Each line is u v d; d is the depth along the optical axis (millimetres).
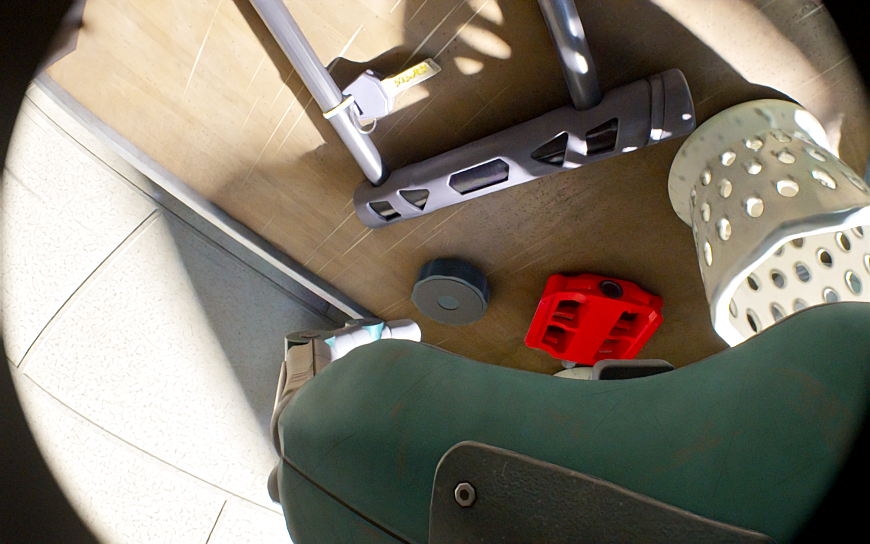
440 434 53
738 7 174
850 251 183
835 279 190
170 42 249
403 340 75
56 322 305
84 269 340
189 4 228
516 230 307
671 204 263
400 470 53
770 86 196
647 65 206
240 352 415
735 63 193
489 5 202
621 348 357
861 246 175
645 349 378
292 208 340
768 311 208
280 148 297
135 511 287
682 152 228
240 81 262
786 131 187
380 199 269
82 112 300
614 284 314
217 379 387
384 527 54
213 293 422
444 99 245
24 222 311
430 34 219
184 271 410
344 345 134
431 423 54
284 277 491
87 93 292
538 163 224
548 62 217
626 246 296
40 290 304
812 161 159
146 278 379
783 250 224
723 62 195
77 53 264
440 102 247
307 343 121
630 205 270
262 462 381
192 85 271
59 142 362
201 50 250
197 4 227
